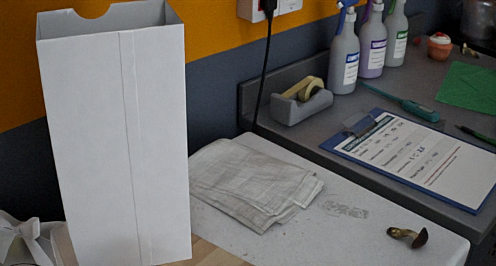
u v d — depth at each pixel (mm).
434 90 1300
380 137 1085
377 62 1326
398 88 1302
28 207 863
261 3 1027
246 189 900
